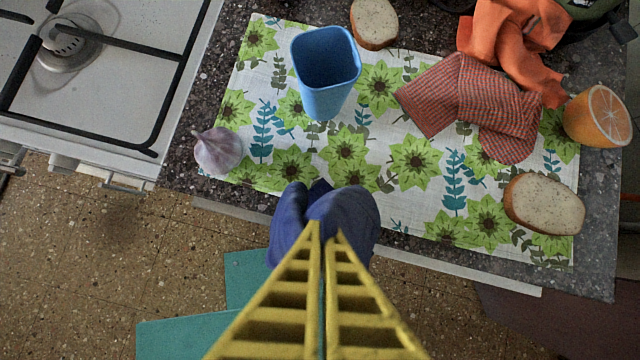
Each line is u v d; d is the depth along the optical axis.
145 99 0.392
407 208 0.328
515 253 0.322
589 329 0.697
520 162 0.343
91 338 1.101
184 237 1.184
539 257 0.322
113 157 0.368
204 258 1.170
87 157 0.367
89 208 1.194
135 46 0.360
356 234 0.140
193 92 0.348
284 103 0.347
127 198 1.207
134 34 0.410
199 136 0.273
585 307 0.690
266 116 0.343
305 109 0.325
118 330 1.109
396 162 0.338
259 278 1.150
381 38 0.352
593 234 0.330
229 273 1.150
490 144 0.342
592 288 0.318
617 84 0.368
